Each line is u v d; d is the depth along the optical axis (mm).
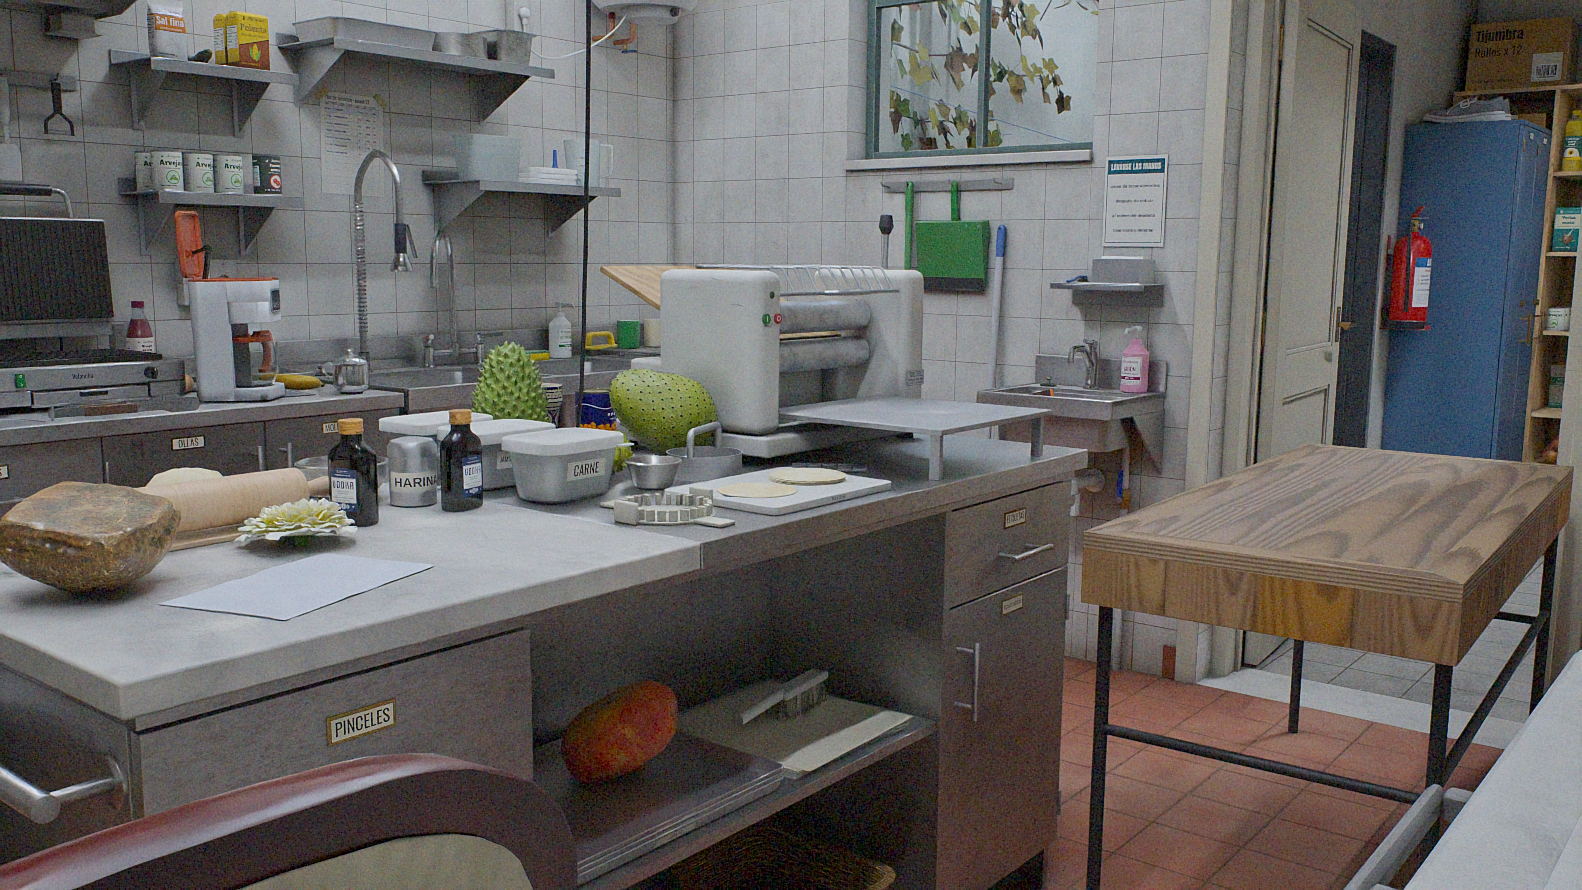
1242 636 4040
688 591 2233
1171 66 3734
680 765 1955
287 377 3406
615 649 2110
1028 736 2463
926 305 4329
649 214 4883
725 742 2070
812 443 2336
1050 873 2685
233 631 1255
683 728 2130
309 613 1319
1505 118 5425
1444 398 5602
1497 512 2520
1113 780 3165
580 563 1542
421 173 4096
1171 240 3790
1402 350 5685
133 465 2869
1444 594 1977
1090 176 3923
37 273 3114
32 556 1312
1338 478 2894
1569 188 6201
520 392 2221
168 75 3461
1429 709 3685
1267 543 2227
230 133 3607
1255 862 2743
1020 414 2315
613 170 4721
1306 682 3910
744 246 4785
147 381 3068
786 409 2357
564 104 4514
